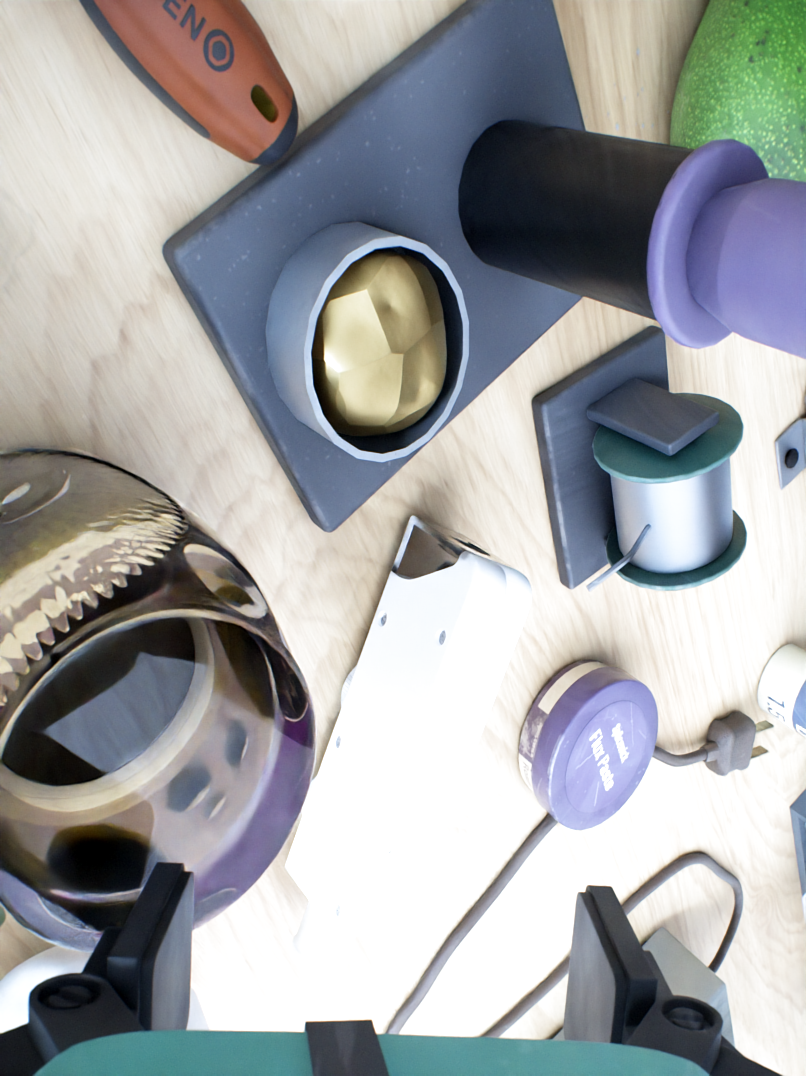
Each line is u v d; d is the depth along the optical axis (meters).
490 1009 0.467
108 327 0.254
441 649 0.307
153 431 0.271
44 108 0.228
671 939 0.522
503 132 0.281
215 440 0.282
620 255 0.244
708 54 0.309
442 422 0.287
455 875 0.416
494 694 0.323
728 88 0.304
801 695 0.491
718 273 0.224
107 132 0.238
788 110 0.300
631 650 0.436
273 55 0.237
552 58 0.292
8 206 0.231
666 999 0.175
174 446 0.276
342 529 0.320
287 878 0.359
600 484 0.374
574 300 0.330
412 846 0.324
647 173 0.239
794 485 0.467
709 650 0.473
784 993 0.674
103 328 0.253
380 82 0.265
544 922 0.469
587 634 0.413
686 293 0.239
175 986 0.188
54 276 0.242
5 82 0.222
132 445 0.268
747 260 0.218
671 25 0.329
